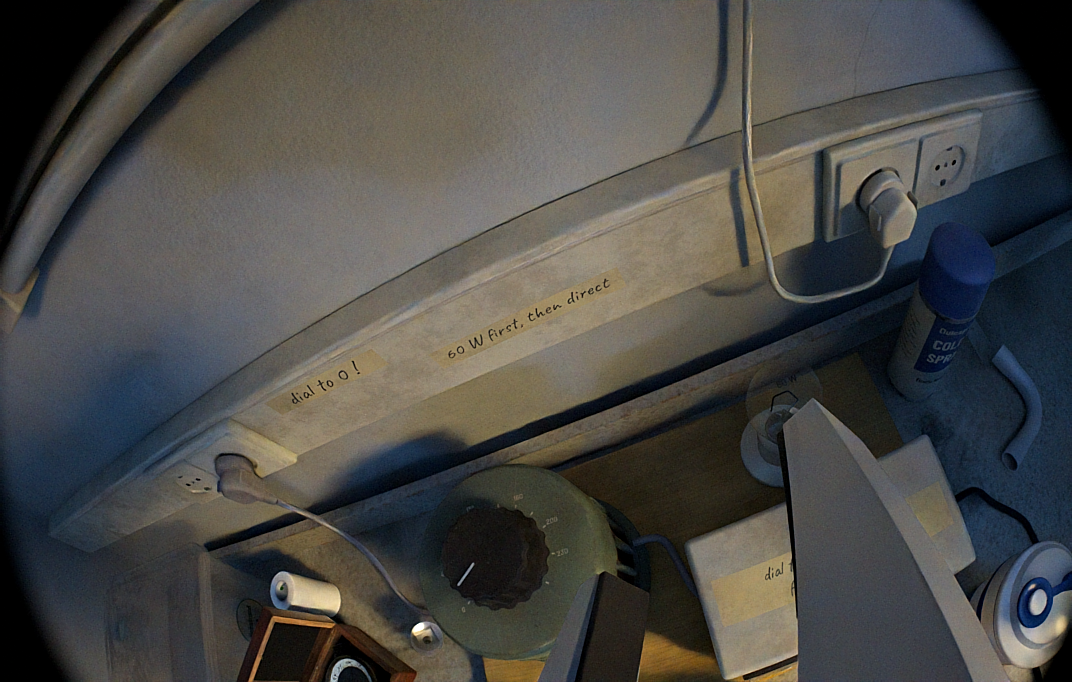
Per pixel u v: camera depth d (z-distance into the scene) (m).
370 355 0.317
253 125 0.198
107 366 0.289
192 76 0.161
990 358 0.376
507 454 0.476
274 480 0.492
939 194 0.270
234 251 0.256
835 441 0.057
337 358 0.311
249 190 0.227
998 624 0.201
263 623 0.392
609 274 0.305
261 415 0.341
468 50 0.200
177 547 0.610
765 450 0.385
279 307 0.304
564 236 0.273
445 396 0.433
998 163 0.261
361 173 0.243
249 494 0.355
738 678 0.345
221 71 0.166
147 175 0.192
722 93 0.242
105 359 0.283
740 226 0.291
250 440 0.348
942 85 0.225
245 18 0.149
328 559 0.558
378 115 0.217
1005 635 0.194
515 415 0.484
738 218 0.285
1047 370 0.338
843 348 0.441
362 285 0.309
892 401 0.408
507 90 0.223
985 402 0.364
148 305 0.262
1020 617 0.188
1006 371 0.351
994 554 0.305
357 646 0.456
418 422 0.458
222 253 0.254
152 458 0.351
